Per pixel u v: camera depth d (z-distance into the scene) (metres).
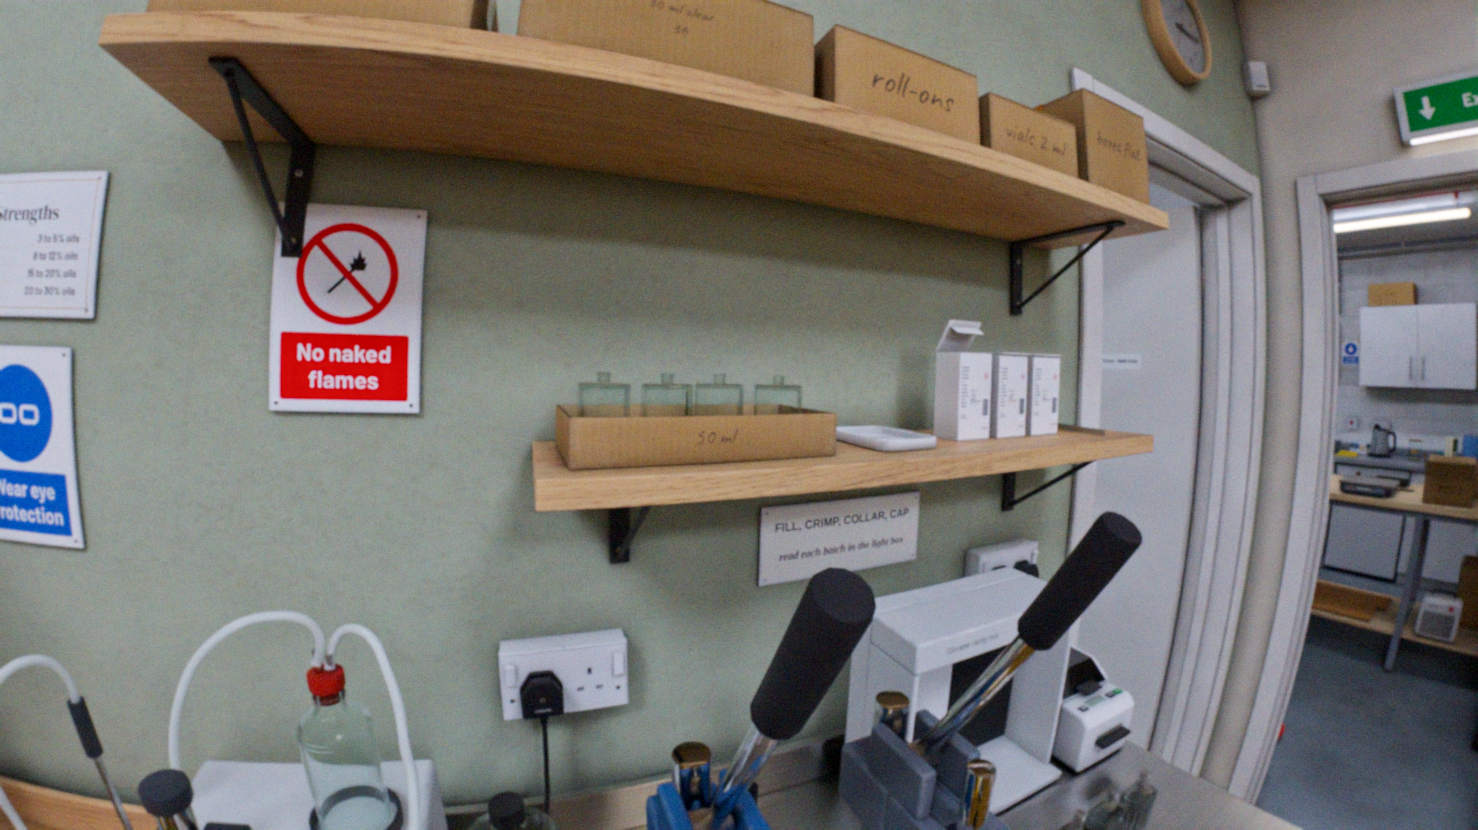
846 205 0.720
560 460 0.481
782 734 0.216
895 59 0.530
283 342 0.477
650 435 0.468
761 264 0.697
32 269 0.353
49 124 0.354
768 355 0.702
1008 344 0.881
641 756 0.638
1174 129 1.106
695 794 0.337
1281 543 1.306
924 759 0.374
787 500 0.716
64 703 0.349
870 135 0.495
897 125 0.507
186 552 0.436
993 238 0.865
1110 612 1.650
